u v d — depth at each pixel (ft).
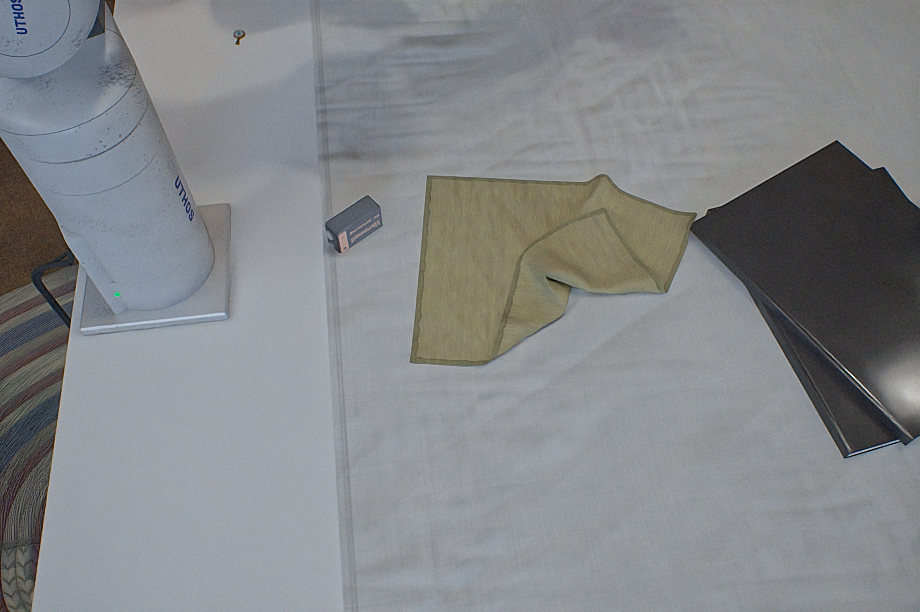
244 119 2.502
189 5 2.784
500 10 2.765
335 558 1.799
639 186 2.357
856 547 1.808
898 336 2.022
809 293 2.089
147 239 1.882
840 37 2.693
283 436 1.951
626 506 1.858
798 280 2.110
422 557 1.797
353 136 2.460
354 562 1.791
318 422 1.970
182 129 2.480
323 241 2.253
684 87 2.570
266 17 2.751
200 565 1.791
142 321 2.082
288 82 2.587
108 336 2.097
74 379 2.032
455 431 1.955
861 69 2.613
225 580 1.774
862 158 2.413
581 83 2.580
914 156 2.417
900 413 1.912
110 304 2.053
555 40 2.686
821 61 2.632
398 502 1.863
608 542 1.814
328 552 1.806
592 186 2.328
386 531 1.827
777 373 2.037
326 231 2.183
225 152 2.430
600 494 1.872
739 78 2.591
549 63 2.628
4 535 4.123
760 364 2.050
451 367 2.046
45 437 4.408
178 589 1.764
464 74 2.601
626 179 2.370
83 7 1.363
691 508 1.855
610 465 1.909
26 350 4.685
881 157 2.415
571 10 2.765
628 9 2.768
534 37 2.694
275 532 1.829
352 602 1.747
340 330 2.103
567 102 2.535
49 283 4.934
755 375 2.034
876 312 2.058
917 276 2.116
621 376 2.032
